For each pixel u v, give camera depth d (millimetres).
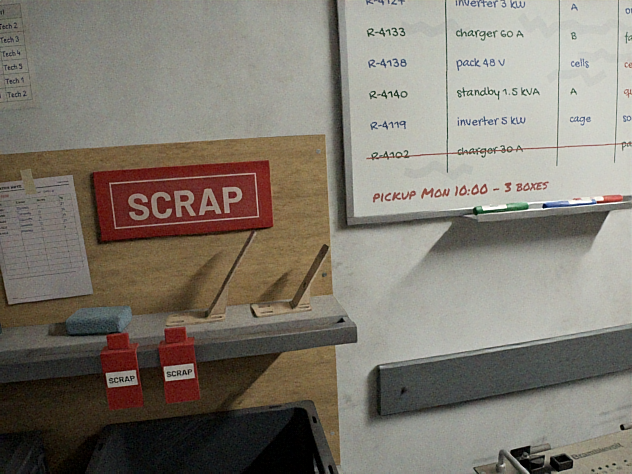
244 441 942
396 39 939
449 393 1097
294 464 971
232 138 924
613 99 1055
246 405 958
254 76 911
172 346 730
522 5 975
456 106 987
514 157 1032
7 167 796
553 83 1020
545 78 1014
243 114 919
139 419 921
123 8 845
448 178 1011
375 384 1078
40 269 835
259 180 877
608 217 1120
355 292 1029
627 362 1188
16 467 769
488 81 990
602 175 1084
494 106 1003
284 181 892
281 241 911
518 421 1176
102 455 811
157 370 910
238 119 919
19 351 743
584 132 1055
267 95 922
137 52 863
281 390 966
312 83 934
